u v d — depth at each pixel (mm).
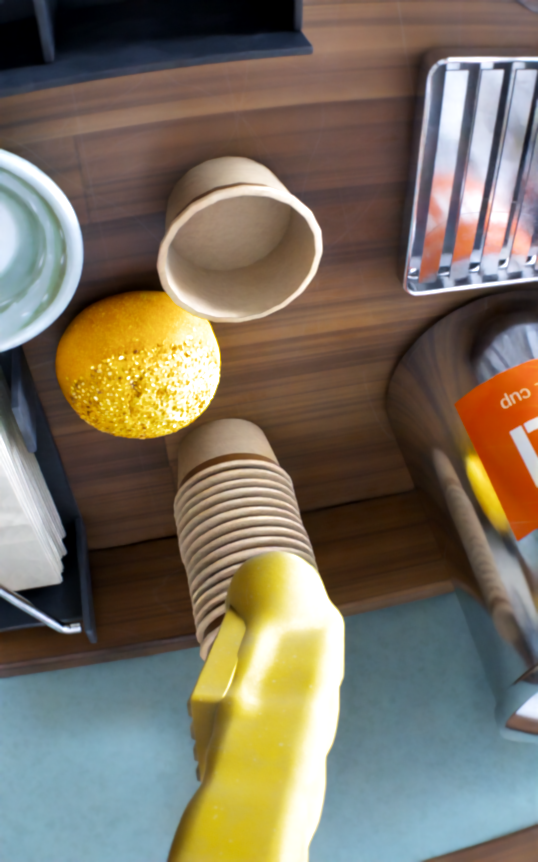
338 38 253
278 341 362
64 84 185
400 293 356
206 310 296
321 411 408
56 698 413
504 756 388
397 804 373
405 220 314
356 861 354
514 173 300
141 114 260
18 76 186
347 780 383
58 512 417
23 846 355
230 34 199
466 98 280
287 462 435
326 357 378
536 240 345
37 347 331
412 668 425
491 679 310
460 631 440
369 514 473
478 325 356
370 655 431
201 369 324
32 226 274
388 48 260
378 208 316
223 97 262
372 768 387
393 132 288
